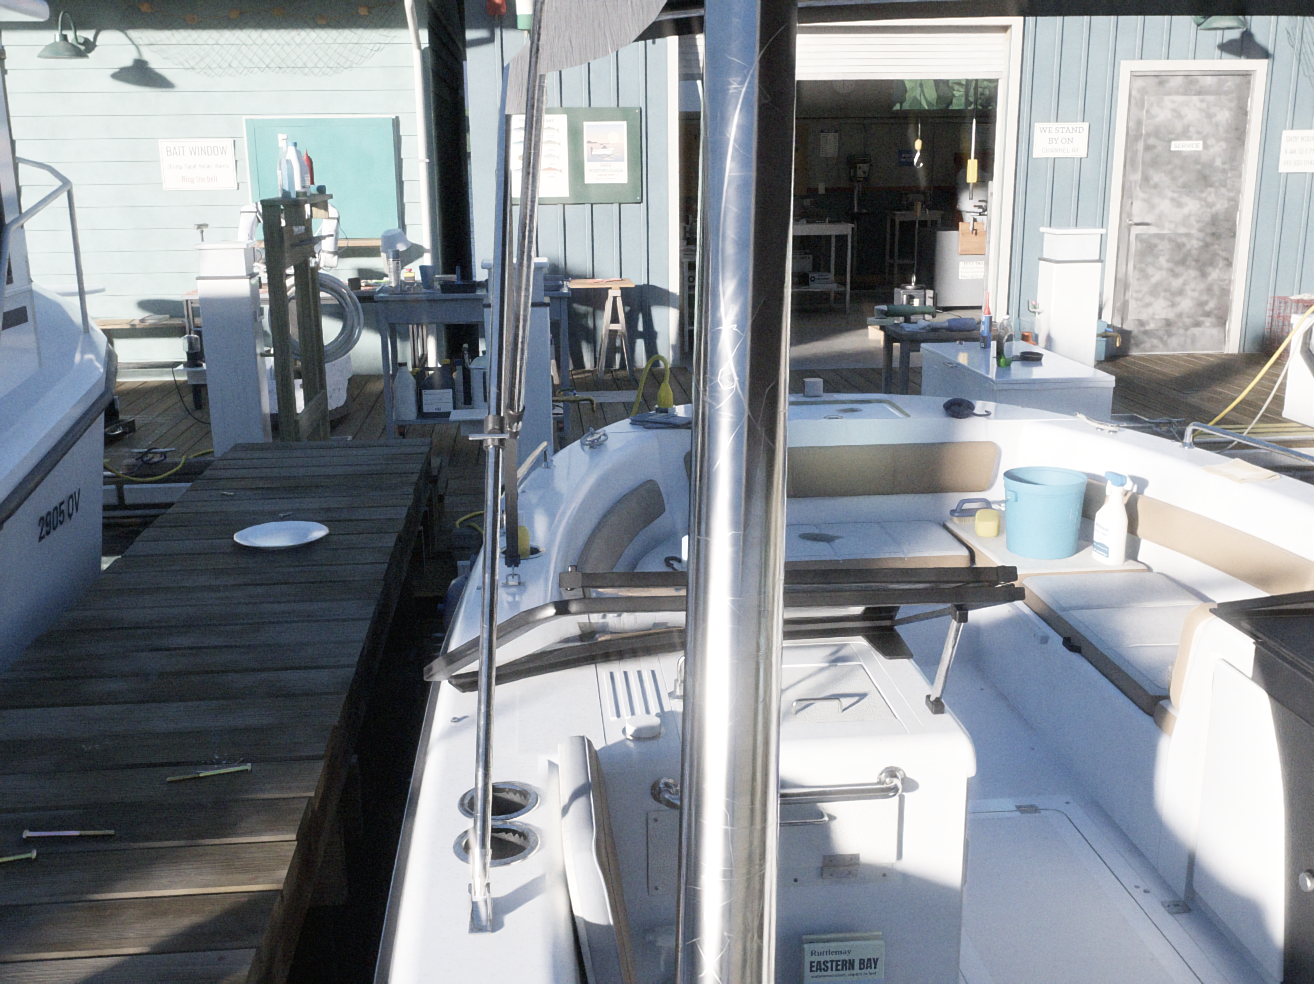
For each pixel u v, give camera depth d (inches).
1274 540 137.42
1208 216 386.74
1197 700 106.23
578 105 364.12
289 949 85.92
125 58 350.53
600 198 369.57
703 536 11.18
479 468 263.29
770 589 11.11
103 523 259.28
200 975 70.69
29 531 134.05
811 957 81.87
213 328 259.80
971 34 372.99
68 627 123.30
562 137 364.49
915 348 272.20
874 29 370.33
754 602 11.03
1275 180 386.54
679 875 11.11
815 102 584.32
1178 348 395.95
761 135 11.40
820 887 83.73
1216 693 103.18
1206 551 144.58
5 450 130.67
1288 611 102.99
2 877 80.59
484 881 63.37
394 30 354.72
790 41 11.66
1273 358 241.59
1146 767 116.83
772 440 11.21
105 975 70.79
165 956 72.41
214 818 87.42
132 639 120.06
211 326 259.68
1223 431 153.09
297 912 89.00
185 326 355.43
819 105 584.79
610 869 66.25
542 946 61.59
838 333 449.91
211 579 136.90
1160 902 109.74
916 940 85.31
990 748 137.99
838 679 92.22
